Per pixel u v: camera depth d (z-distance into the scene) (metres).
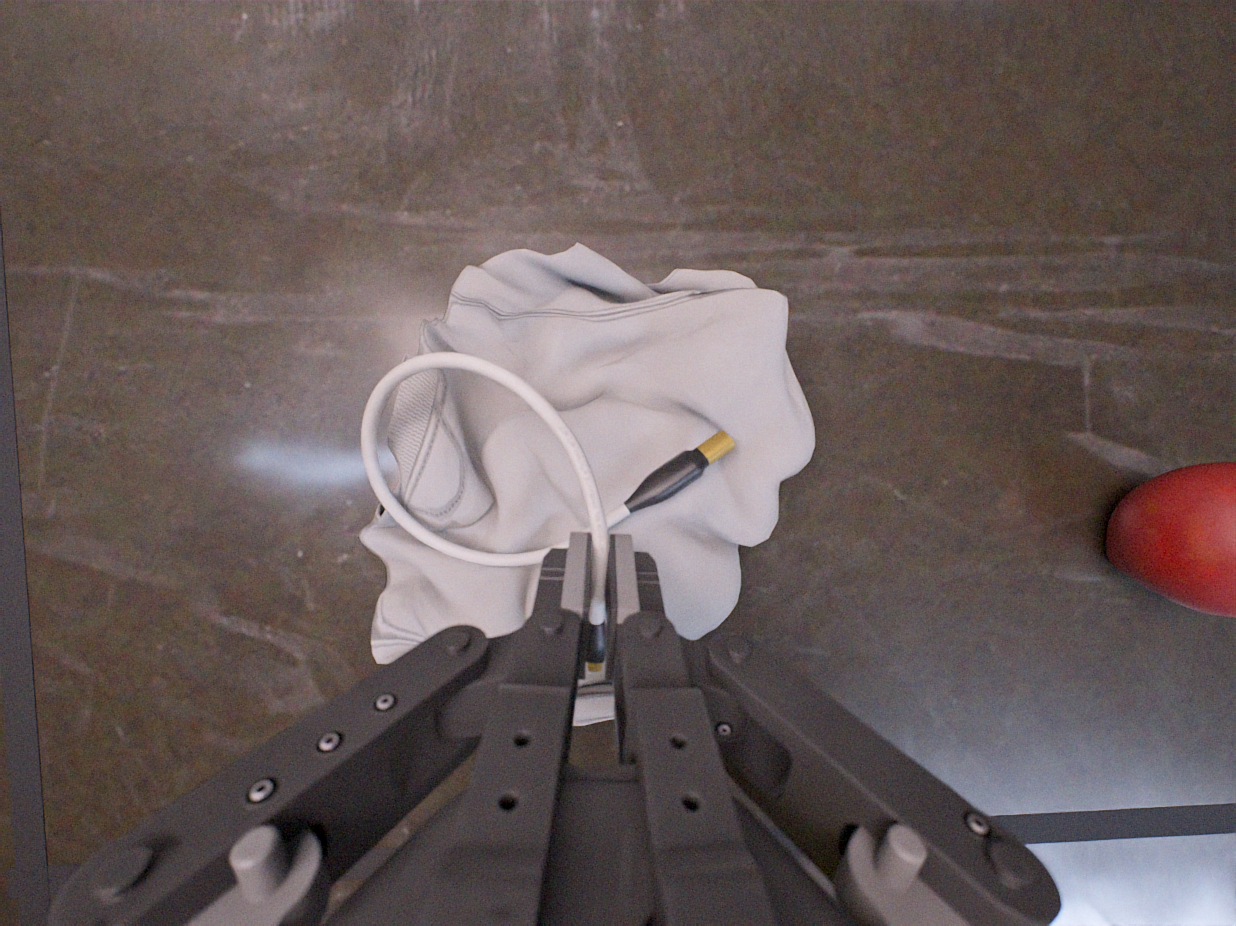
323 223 0.239
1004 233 0.245
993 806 0.248
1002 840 0.068
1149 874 0.249
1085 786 0.248
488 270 0.190
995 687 0.247
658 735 0.074
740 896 0.053
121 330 0.238
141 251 0.238
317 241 0.239
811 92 0.242
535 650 0.094
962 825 0.070
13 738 0.239
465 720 0.094
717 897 0.053
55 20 0.236
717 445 0.172
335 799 0.072
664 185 0.242
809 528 0.245
